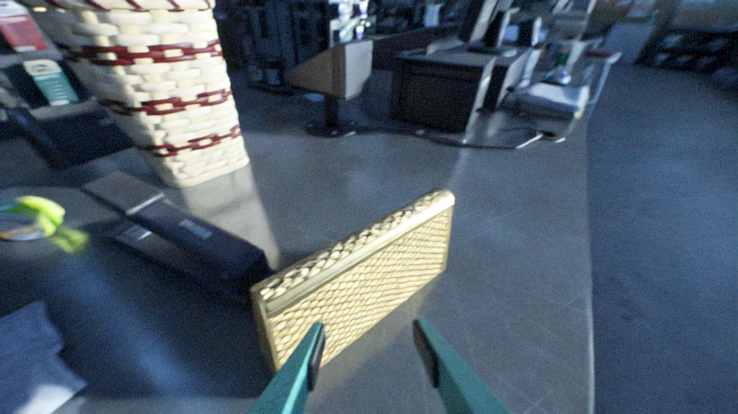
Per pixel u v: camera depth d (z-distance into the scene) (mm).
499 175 453
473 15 646
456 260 303
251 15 4056
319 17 3290
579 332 240
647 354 1205
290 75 539
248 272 235
